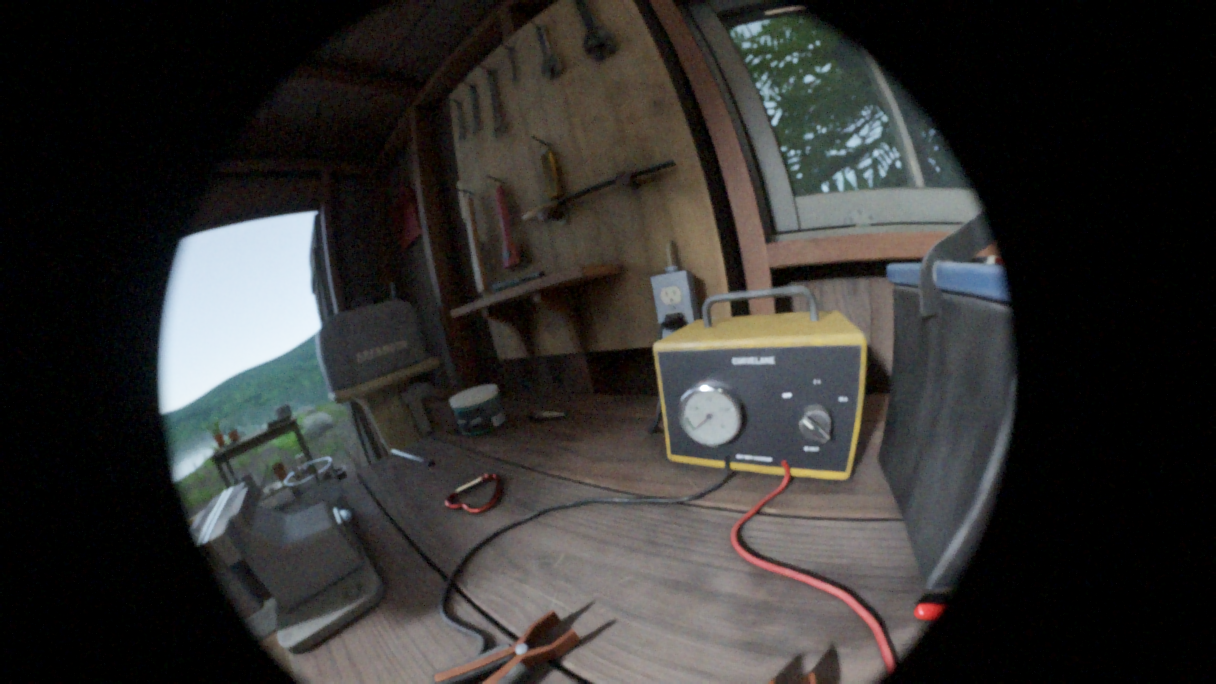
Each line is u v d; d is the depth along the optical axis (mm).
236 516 109
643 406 517
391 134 827
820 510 187
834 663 71
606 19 302
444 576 217
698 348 257
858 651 69
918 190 217
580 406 586
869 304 353
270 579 117
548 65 394
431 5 335
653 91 342
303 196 789
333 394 638
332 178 929
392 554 234
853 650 72
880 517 149
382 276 1175
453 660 125
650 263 468
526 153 519
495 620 167
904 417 153
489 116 532
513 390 960
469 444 502
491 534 255
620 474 331
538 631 144
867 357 379
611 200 464
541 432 498
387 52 454
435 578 204
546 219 501
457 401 521
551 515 281
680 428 294
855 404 177
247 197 555
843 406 184
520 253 620
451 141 764
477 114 549
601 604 168
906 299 140
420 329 864
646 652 124
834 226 337
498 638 145
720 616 135
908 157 207
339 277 1057
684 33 268
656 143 382
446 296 910
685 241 423
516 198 575
